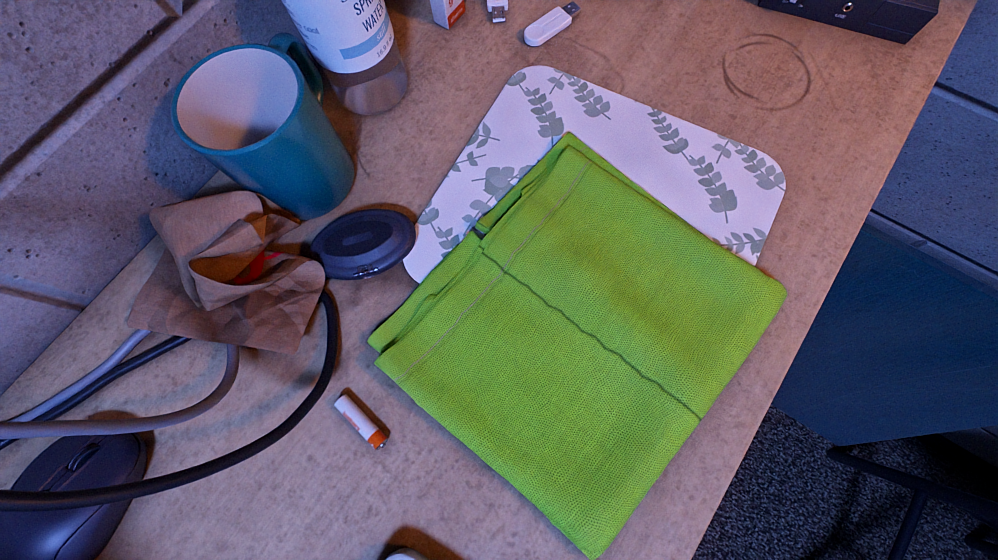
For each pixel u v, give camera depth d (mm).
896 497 1078
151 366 311
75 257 304
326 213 336
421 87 372
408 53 384
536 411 283
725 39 374
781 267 313
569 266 298
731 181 331
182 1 274
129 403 304
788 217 324
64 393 301
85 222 297
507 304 302
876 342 800
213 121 290
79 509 254
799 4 368
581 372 287
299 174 284
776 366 293
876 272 698
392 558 253
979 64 438
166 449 294
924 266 646
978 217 564
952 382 768
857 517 1069
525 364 291
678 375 273
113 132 281
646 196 322
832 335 849
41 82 239
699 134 344
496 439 276
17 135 243
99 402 305
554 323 295
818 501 1083
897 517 1066
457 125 360
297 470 287
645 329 282
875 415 946
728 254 295
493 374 290
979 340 682
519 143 349
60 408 298
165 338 317
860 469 1012
